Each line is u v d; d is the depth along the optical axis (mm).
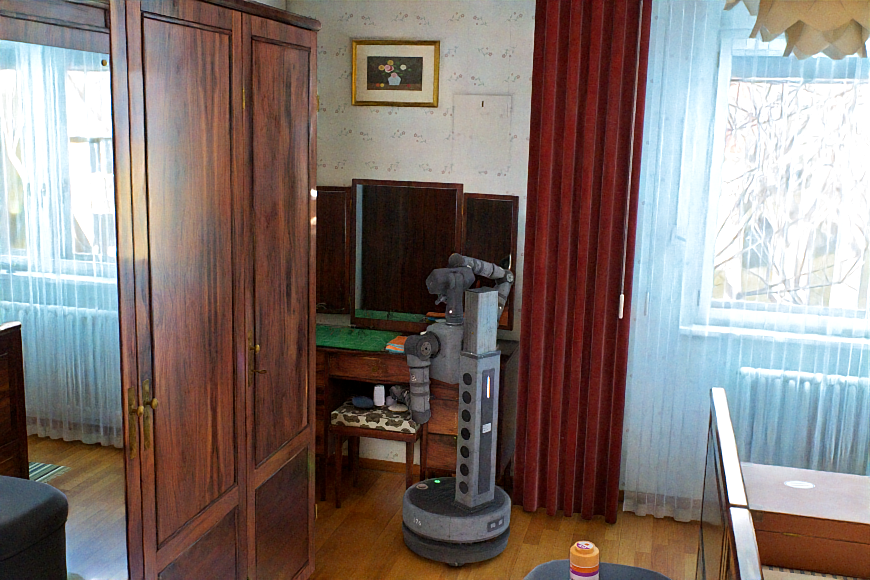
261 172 2651
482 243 4159
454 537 3533
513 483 4114
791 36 1691
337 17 4233
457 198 4180
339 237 4342
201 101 2285
